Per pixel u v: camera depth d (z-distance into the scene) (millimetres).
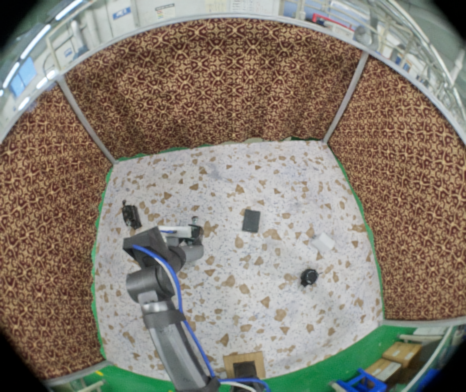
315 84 564
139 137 681
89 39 1305
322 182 716
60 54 1082
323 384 501
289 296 472
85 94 390
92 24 956
